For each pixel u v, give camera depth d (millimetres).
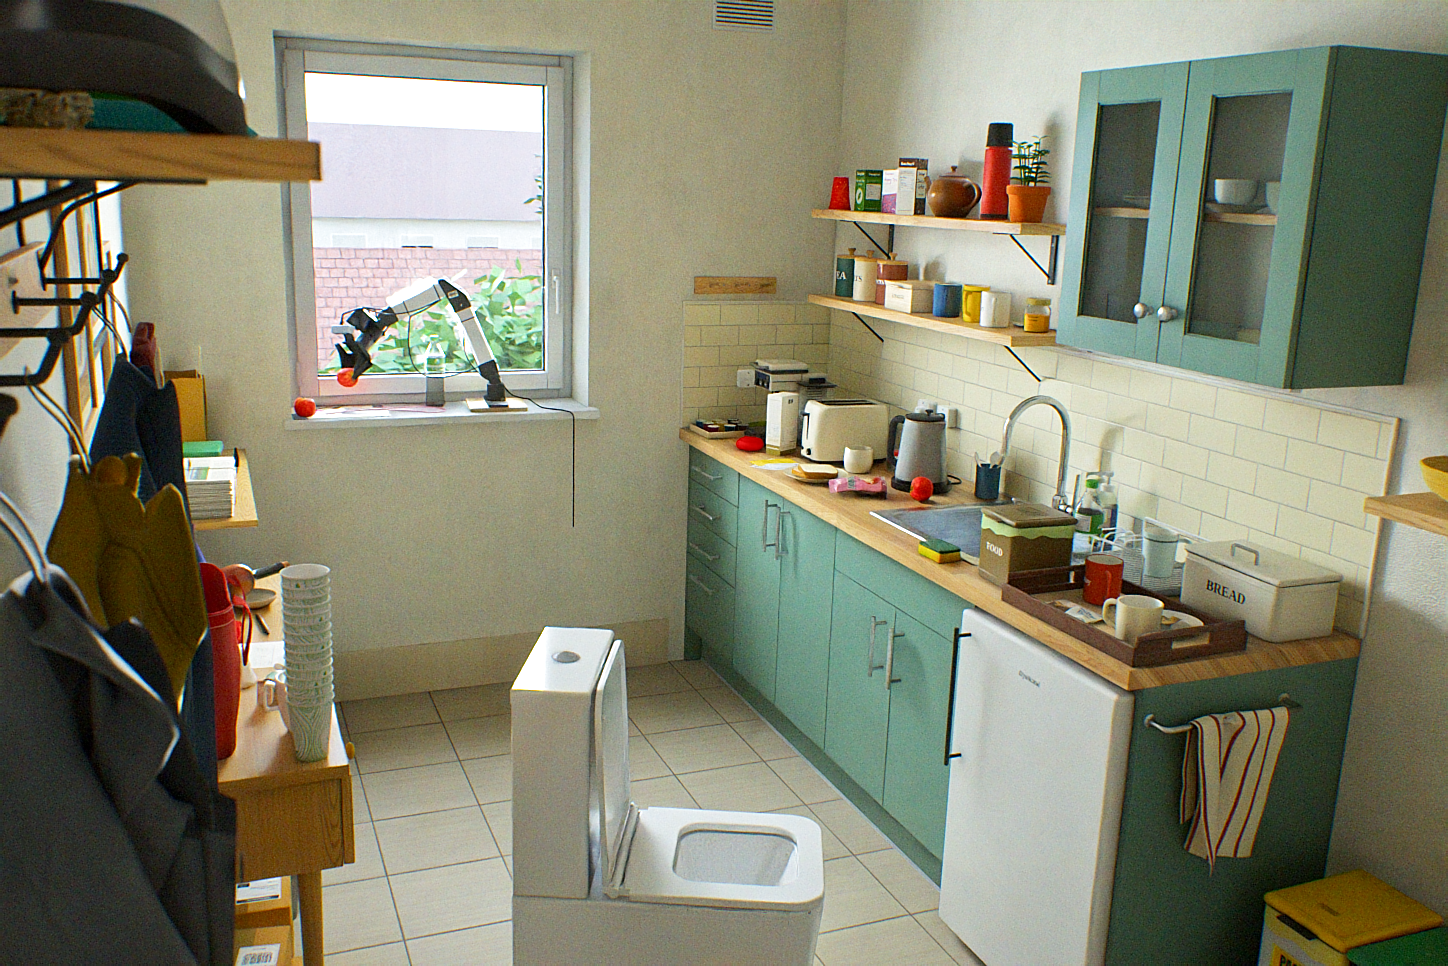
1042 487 3574
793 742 4088
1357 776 2641
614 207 4332
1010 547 2810
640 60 4249
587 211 4322
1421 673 2485
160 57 592
